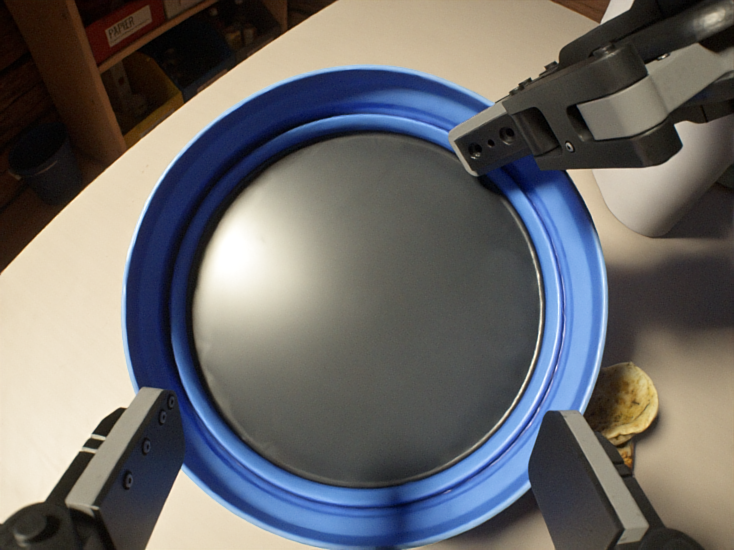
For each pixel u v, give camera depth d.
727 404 0.244
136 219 0.275
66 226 0.267
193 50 1.641
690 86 0.075
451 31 0.431
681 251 0.308
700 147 0.232
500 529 0.201
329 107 0.186
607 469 0.075
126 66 1.458
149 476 0.079
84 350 0.227
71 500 0.059
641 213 0.294
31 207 1.353
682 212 0.283
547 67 0.149
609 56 0.072
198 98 0.340
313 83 0.173
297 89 0.175
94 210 0.276
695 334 0.270
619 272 0.290
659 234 0.306
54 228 0.265
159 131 0.318
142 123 1.324
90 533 0.058
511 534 0.200
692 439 0.231
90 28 0.956
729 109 0.092
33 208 1.351
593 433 0.085
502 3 0.489
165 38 1.602
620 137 0.084
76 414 0.208
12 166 1.166
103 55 1.046
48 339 0.227
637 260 0.298
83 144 1.441
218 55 1.596
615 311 0.273
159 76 1.406
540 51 0.434
